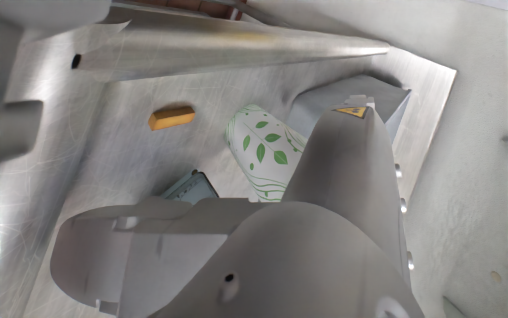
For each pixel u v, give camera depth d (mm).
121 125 163
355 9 812
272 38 220
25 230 107
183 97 198
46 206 112
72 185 149
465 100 586
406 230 600
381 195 67
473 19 611
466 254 528
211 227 73
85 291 74
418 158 577
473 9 616
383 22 746
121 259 74
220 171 269
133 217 80
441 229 561
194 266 68
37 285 150
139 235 71
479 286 506
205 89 215
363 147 81
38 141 101
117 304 72
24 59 94
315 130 98
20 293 115
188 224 75
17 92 94
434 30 658
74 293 75
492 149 539
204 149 237
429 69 603
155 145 190
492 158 536
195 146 226
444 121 602
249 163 217
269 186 196
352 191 66
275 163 205
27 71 94
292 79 341
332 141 86
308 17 921
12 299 112
